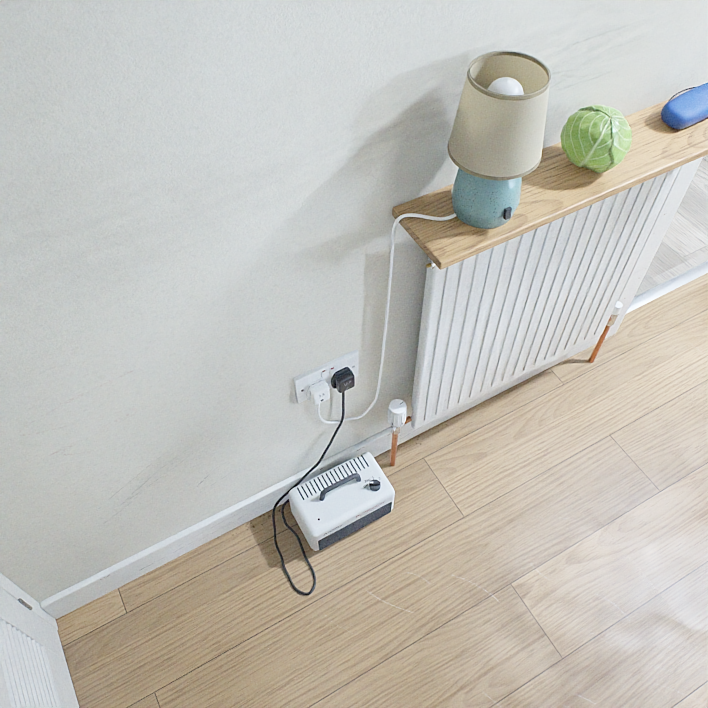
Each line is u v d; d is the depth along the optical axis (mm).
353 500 1599
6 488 1161
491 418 1875
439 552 1651
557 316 1600
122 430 1206
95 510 1346
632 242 1518
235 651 1519
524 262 1341
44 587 1461
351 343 1378
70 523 1334
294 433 1526
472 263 1248
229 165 911
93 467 1241
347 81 910
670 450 1813
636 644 1524
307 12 810
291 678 1485
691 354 2001
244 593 1595
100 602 1583
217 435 1373
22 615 1346
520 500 1730
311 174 996
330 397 1492
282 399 1398
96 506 1337
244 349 1216
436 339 1381
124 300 990
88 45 712
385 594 1592
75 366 1036
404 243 1228
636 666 1497
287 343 1268
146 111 797
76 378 1055
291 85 870
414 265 1293
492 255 1256
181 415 1262
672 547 1656
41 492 1217
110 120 783
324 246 1125
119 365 1083
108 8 696
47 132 756
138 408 1184
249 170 934
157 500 1437
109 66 739
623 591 1593
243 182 944
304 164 976
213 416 1318
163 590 1600
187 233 959
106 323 1005
